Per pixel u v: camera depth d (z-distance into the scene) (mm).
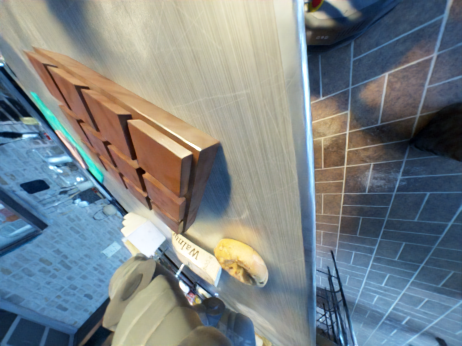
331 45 450
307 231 84
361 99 542
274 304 213
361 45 466
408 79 450
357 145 633
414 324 1040
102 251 1658
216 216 143
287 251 108
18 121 1215
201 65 62
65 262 1362
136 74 90
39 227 1125
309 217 78
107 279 1658
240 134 72
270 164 73
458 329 852
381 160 612
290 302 170
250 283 140
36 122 1165
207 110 75
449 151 388
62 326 1249
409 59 427
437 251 680
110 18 75
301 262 107
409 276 842
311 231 83
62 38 117
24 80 342
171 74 74
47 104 340
